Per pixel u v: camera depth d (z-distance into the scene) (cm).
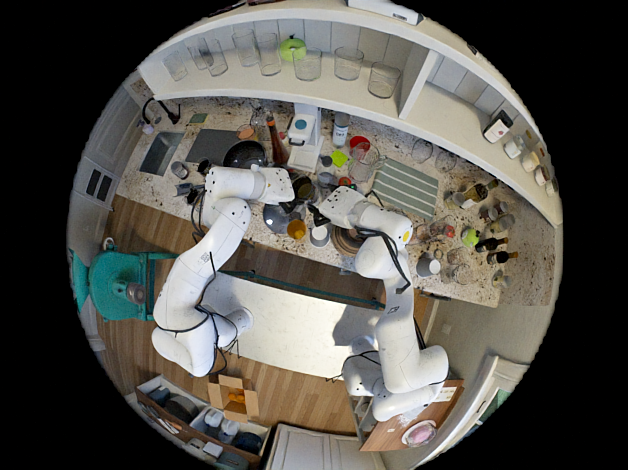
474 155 49.8
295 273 185.0
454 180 100.6
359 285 183.1
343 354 96.5
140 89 76.1
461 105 53.3
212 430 150.2
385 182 99.4
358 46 50.5
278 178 59.8
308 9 22.8
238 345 97.2
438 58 42.2
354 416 122.9
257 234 96.6
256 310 100.1
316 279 184.2
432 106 52.6
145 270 143.6
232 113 105.1
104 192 170.4
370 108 51.9
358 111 52.8
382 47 47.8
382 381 54.2
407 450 91.2
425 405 39.5
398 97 52.8
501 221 85.1
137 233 191.5
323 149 102.8
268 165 85.9
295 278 184.4
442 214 97.7
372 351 75.7
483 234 96.0
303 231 95.4
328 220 58.8
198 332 36.5
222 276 102.6
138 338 173.1
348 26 42.4
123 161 197.7
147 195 100.7
